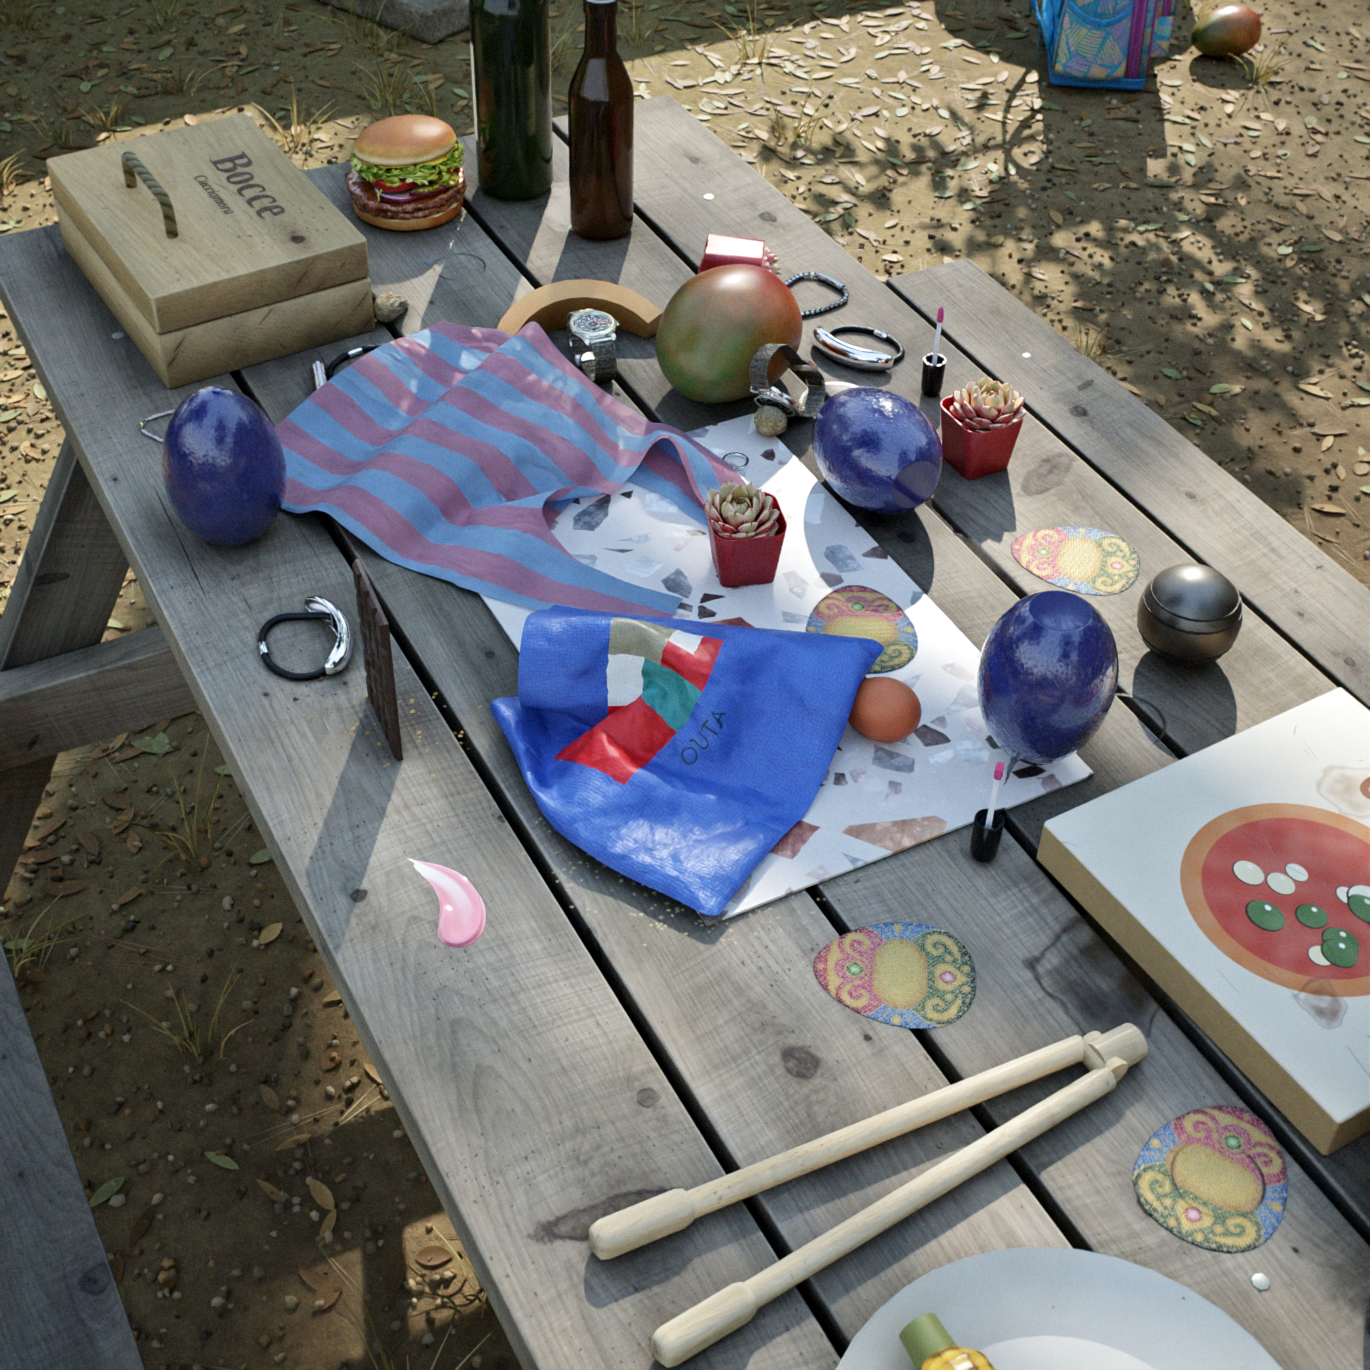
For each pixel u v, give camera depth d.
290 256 1.587
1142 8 3.614
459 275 1.743
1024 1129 1.057
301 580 1.417
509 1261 1.008
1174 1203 1.044
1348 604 1.901
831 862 1.219
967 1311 0.980
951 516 1.497
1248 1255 1.022
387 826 1.236
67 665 1.844
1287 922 1.150
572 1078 1.095
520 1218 1.027
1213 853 1.190
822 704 1.265
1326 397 2.963
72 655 1.855
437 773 1.273
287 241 1.605
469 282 1.735
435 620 1.388
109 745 2.330
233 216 1.634
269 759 1.279
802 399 1.610
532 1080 1.093
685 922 1.183
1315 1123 1.064
